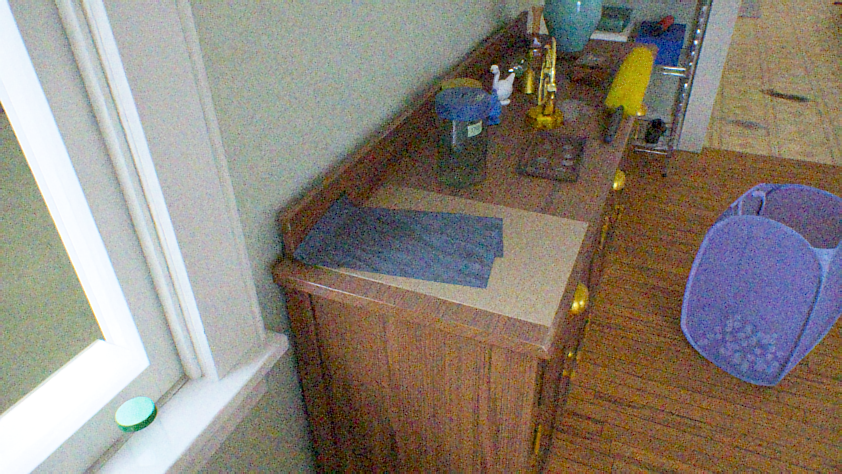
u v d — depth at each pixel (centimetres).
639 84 151.3
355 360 105.6
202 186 81.1
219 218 85.7
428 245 102.3
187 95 75.3
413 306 89.8
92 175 72.0
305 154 106.5
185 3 70.8
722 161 323.4
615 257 251.4
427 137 140.9
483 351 91.6
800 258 163.1
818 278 160.8
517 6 214.7
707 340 197.1
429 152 134.1
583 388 192.0
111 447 83.8
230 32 82.9
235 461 106.2
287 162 101.9
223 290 89.9
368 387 108.3
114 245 77.0
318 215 103.8
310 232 102.1
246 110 89.3
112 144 71.7
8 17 60.4
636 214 279.7
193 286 83.6
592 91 164.5
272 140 96.7
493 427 100.1
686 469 167.1
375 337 100.1
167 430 86.0
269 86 93.2
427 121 141.8
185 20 71.7
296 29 96.6
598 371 198.0
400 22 130.7
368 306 92.5
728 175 310.1
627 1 309.2
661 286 234.8
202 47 78.7
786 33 524.9
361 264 98.2
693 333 200.7
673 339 210.0
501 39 184.5
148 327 85.5
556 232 105.5
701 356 203.0
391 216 109.9
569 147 133.7
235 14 83.1
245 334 97.5
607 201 139.2
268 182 98.1
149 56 68.8
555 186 120.1
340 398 113.7
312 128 106.9
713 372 197.0
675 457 170.4
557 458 170.6
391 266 97.6
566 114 151.0
